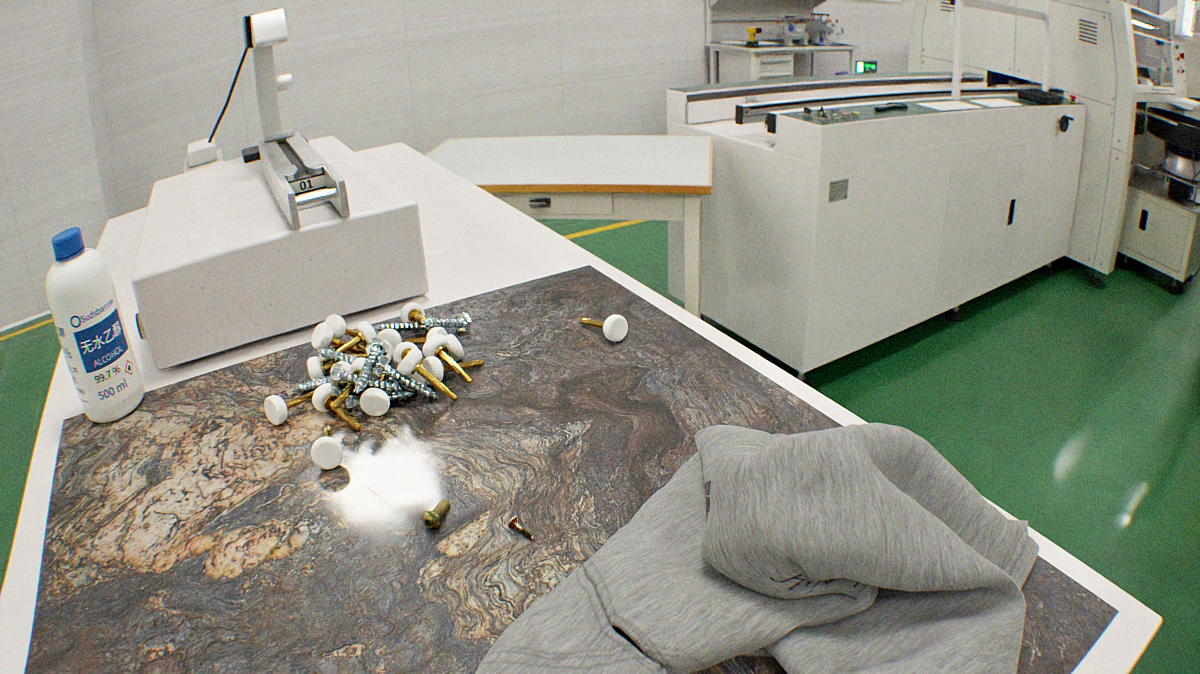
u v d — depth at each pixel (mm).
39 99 2806
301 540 430
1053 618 343
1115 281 3196
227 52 3860
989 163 2495
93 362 513
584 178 1906
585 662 339
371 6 4261
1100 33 2639
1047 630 336
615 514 455
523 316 707
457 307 730
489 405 570
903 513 338
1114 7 2508
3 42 2578
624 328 655
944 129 2260
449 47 4670
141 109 3667
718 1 5640
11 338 2989
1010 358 2554
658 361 623
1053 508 1797
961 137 2332
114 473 480
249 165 916
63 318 486
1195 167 2843
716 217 2480
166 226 696
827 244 2140
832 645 332
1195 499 1704
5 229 2931
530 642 343
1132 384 2329
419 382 588
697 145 2212
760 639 334
